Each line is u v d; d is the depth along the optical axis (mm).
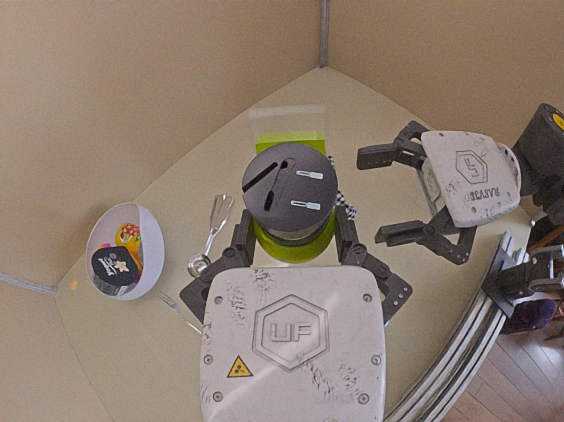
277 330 109
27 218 347
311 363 94
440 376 343
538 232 844
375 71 678
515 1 186
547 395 663
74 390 322
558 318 782
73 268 542
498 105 413
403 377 387
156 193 624
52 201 395
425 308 446
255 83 677
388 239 189
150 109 484
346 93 740
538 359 861
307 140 197
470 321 382
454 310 433
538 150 133
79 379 368
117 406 372
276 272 134
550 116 112
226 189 610
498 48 309
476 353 347
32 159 301
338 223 181
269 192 141
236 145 670
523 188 164
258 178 168
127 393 392
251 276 133
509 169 163
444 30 393
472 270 465
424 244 188
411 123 228
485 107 453
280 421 75
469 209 160
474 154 176
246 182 142
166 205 605
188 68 481
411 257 499
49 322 411
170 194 618
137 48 352
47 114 282
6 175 256
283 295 122
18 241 343
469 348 380
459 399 921
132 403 381
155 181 643
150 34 349
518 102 354
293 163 144
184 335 462
